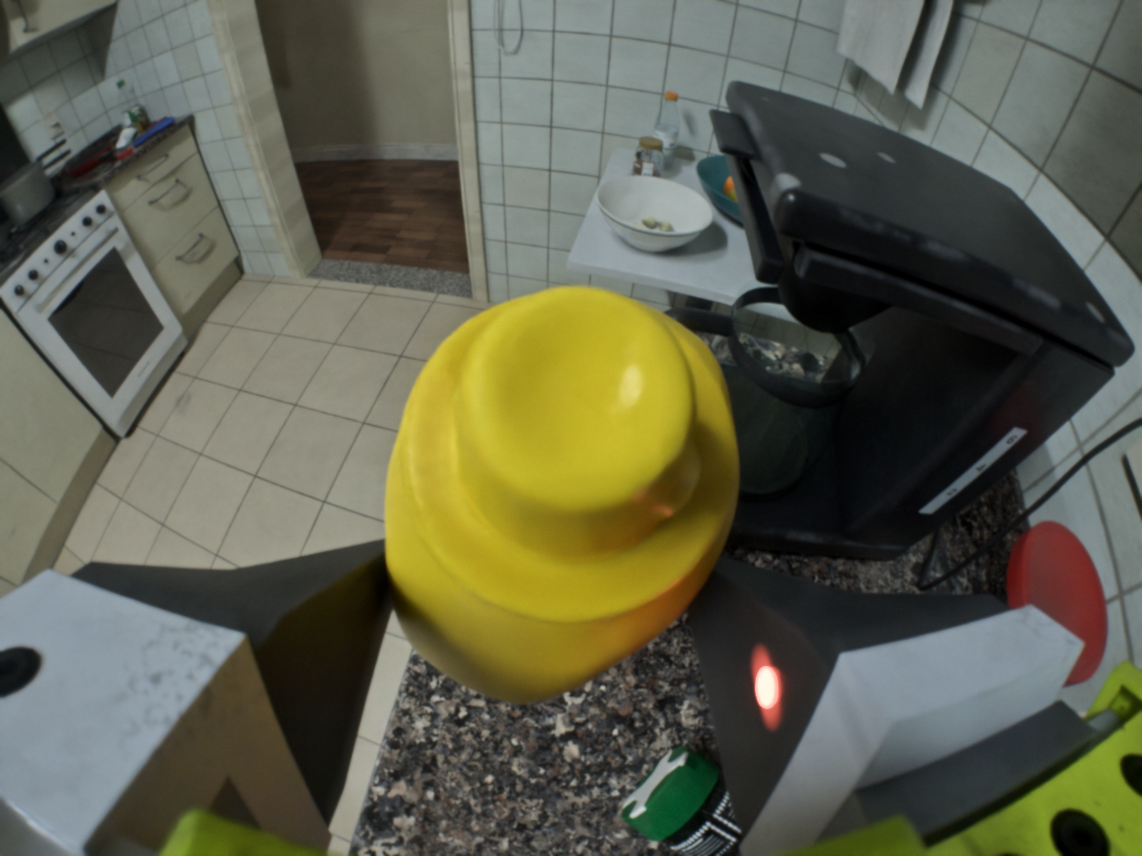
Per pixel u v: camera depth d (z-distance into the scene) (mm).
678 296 1614
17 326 880
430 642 78
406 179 2487
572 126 1199
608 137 1204
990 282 136
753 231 179
